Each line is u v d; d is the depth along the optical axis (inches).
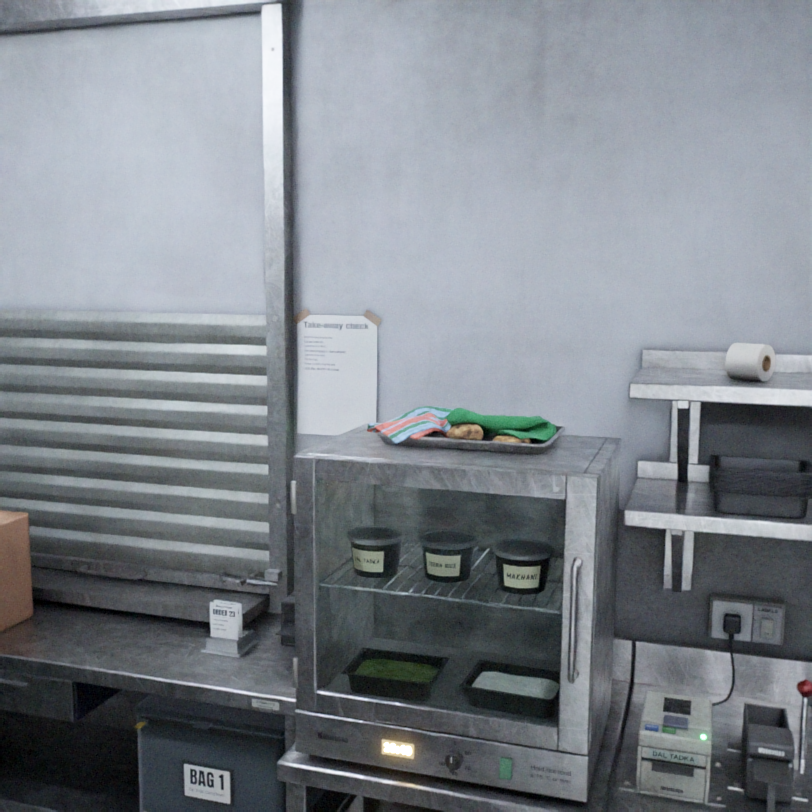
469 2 84.44
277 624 95.34
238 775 84.30
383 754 70.49
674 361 82.50
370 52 87.78
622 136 82.00
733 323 81.28
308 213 91.75
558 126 83.52
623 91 81.49
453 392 89.71
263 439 95.41
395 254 89.64
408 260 89.33
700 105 79.77
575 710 65.48
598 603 66.64
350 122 89.26
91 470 101.94
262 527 96.72
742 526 70.73
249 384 94.82
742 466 75.77
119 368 99.53
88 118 97.72
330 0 88.28
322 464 68.85
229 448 96.45
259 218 93.39
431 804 68.95
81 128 98.12
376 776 70.51
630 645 86.64
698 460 83.68
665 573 85.54
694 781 66.81
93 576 103.09
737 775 71.07
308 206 91.66
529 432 74.67
